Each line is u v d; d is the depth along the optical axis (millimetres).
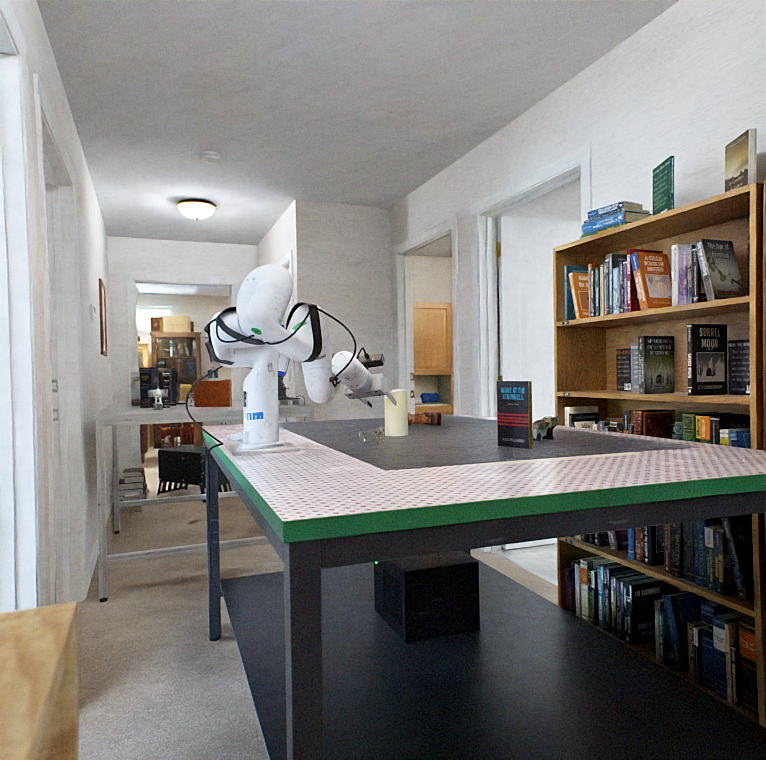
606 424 2307
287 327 1485
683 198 2242
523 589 2365
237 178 4106
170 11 2245
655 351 2123
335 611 2177
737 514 1164
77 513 2973
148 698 2074
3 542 1773
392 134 3400
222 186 4272
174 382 3961
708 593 1864
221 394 3499
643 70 2409
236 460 1469
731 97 2062
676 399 1949
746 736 1434
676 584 1973
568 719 1492
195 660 2334
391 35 2415
